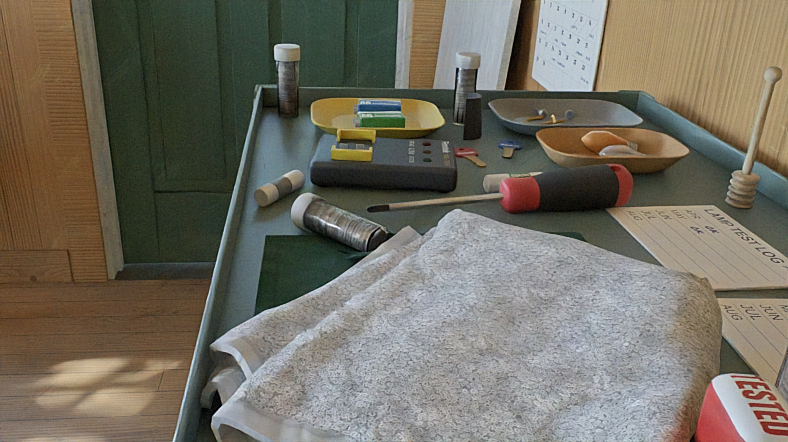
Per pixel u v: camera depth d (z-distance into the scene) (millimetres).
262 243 476
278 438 270
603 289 363
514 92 803
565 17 1131
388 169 561
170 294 2045
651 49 864
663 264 471
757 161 609
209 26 1932
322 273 440
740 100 687
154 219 2130
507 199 532
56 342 1808
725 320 408
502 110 773
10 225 2010
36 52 1831
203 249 2188
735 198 568
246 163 564
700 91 757
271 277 433
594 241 502
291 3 1932
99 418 1558
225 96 2020
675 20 807
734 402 232
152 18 1908
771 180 589
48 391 1633
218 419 278
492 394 287
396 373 296
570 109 789
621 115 767
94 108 1923
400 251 420
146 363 1744
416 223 516
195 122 2033
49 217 2012
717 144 666
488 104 762
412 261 396
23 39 1814
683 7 790
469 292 362
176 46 1943
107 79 1951
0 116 1885
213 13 1920
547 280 373
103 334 1849
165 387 1664
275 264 448
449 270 387
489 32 1426
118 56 1930
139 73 1954
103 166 2004
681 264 470
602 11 990
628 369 298
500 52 1340
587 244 405
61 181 1958
